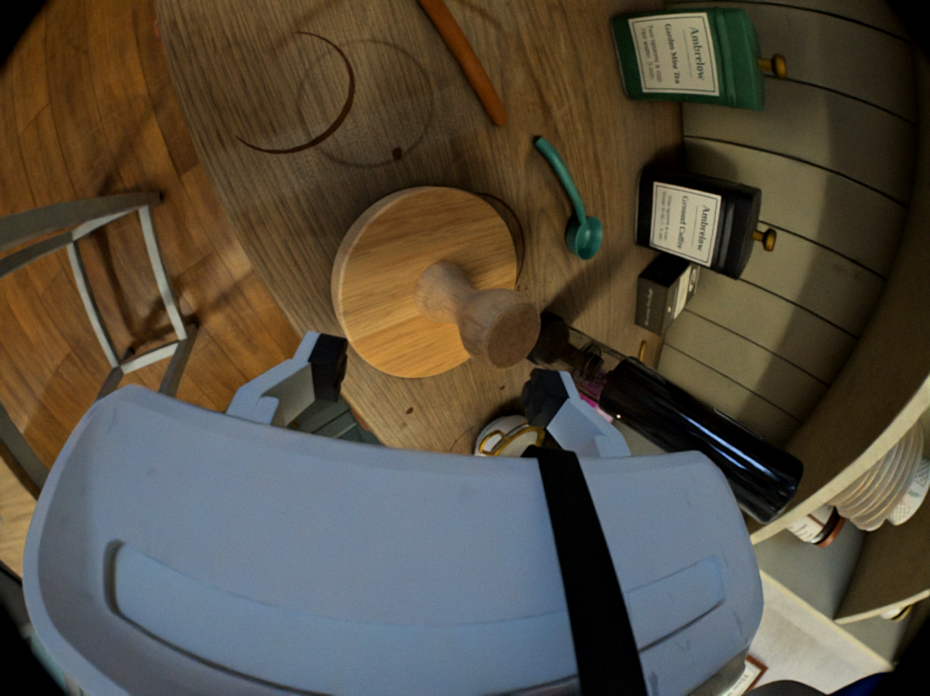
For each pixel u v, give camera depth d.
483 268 0.173
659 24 0.123
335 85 0.102
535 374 0.117
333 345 0.095
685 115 0.260
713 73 0.122
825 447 0.170
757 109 0.120
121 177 0.414
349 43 0.093
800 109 0.130
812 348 0.246
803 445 0.239
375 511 0.050
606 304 0.314
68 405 0.442
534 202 0.199
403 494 0.055
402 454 0.063
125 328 0.581
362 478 0.055
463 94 0.137
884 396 0.086
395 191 0.145
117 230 0.468
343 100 0.108
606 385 0.190
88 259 0.420
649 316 0.352
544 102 0.165
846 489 0.115
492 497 0.059
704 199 0.206
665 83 0.160
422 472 0.060
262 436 0.054
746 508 0.110
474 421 0.266
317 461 0.055
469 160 0.159
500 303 0.113
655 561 0.051
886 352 0.099
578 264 0.256
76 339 0.445
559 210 0.215
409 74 0.117
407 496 0.055
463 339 0.121
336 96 0.105
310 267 0.137
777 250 0.250
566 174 0.181
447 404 0.236
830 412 0.195
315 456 0.055
